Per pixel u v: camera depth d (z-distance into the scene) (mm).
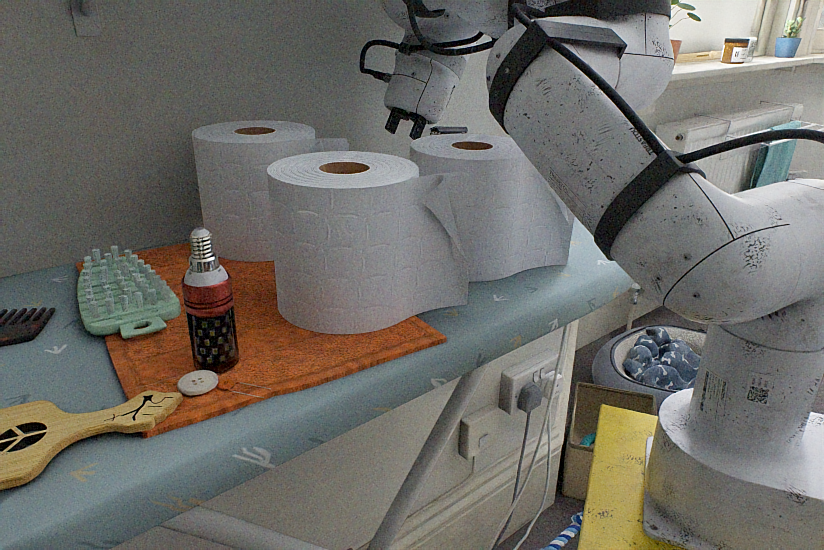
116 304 488
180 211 677
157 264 581
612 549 483
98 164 609
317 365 424
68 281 553
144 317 467
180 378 398
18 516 304
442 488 1187
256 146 548
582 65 400
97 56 579
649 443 592
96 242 631
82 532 310
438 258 488
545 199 574
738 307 355
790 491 441
